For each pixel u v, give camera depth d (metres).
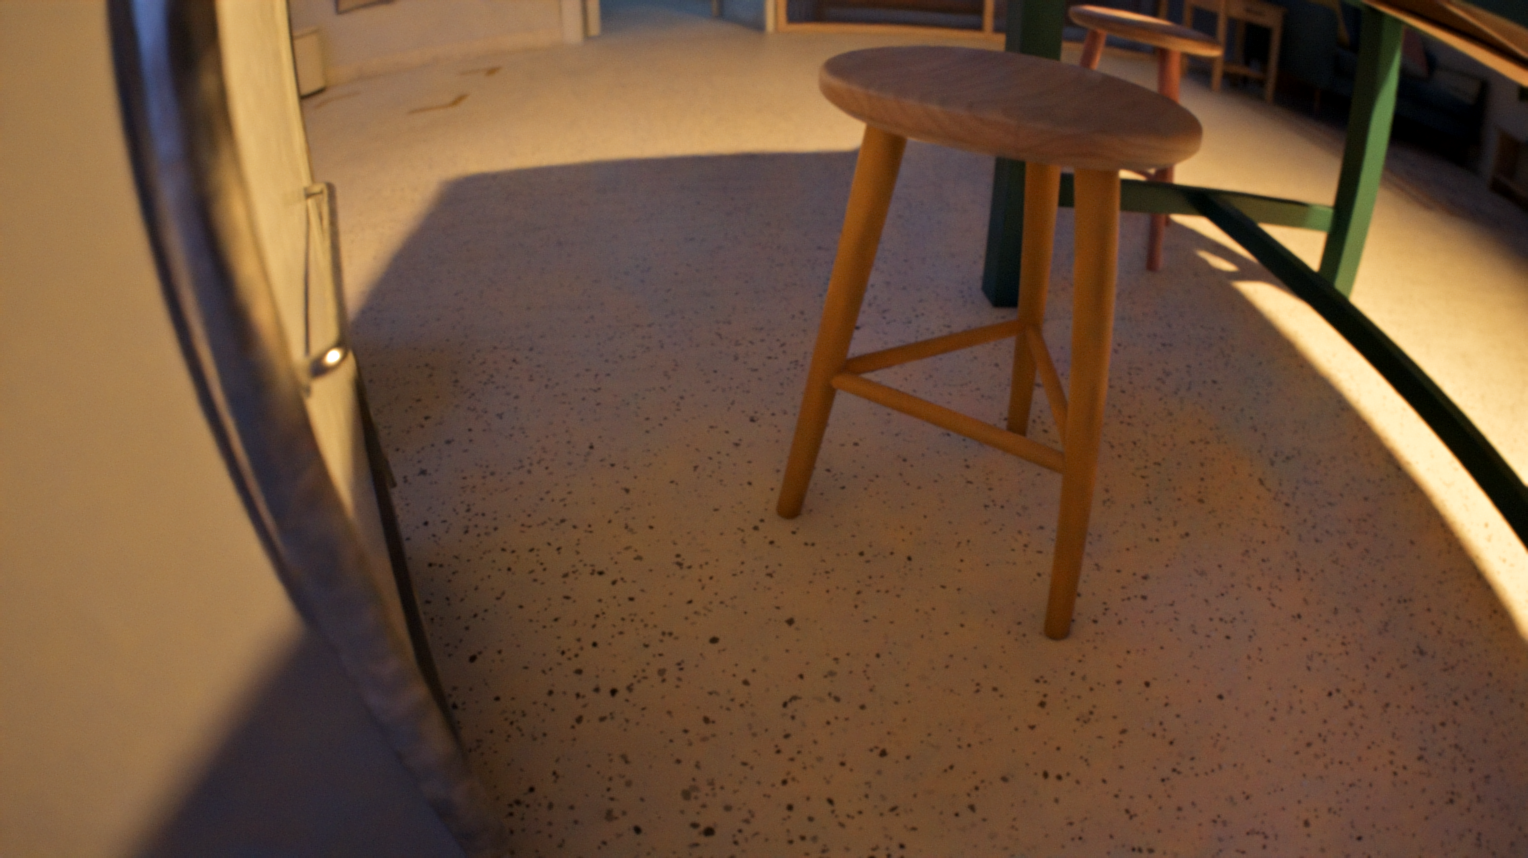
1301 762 0.562
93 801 0.276
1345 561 0.759
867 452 0.938
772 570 0.791
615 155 1.895
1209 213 1.149
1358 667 0.636
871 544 0.818
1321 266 1.258
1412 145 3.298
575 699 0.665
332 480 0.279
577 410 1.012
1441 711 0.566
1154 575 0.767
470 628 0.726
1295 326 1.224
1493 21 0.281
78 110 0.157
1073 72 0.623
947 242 1.434
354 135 2.382
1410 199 2.142
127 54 0.158
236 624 0.283
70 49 0.143
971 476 0.901
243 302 0.221
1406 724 0.566
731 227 1.485
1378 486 0.864
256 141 0.286
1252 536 0.804
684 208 1.572
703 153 1.881
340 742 0.346
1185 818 0.541
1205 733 0.606
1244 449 0.935
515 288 1.301
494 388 1.056
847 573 0.786
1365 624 0.680
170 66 0.166
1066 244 1.450
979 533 0.827
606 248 1.419
